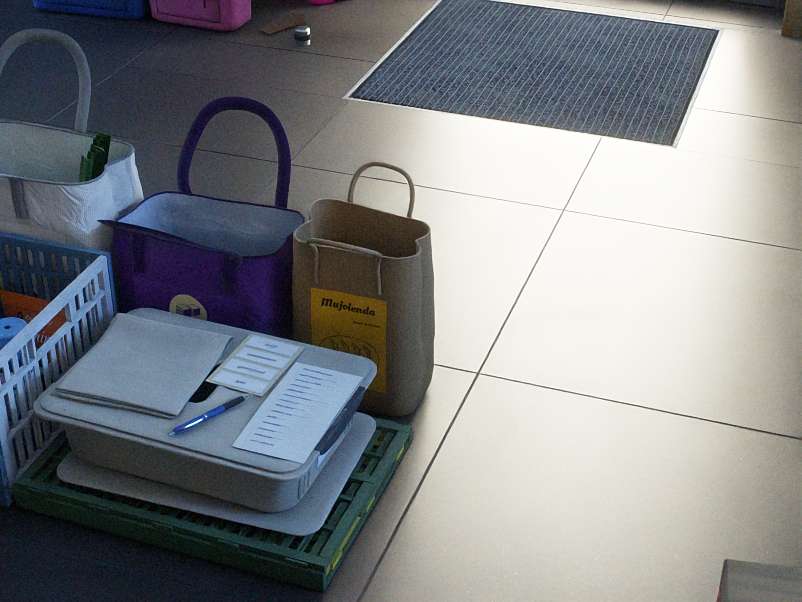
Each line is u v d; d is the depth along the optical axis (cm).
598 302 238.2
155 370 190.5
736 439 204.8
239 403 184.7
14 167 230.7
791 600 73.1
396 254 208.3
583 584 177.9
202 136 296.1
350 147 291.7
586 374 219.3
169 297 208.5
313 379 189.7
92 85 320.3
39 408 184.4
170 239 187.6
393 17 360.9
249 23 356.5
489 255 252.1
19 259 214.6
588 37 349.9
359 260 194.6
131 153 215.1
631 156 288.9
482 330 230.3
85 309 201.4
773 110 310.5
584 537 185.8
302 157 287.3
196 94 315.9
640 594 176.4
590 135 297.9
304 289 200.1
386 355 201.2
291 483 177.7
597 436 205.2
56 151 225.2
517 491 194.1
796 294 241.0
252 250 220.8
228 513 181.2
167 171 281.3
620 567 180.7
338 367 192.8
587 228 261.3
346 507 185.4
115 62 332.8
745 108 311.3
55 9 362.0
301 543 178.3
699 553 183.1
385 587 177.3
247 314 205.1
